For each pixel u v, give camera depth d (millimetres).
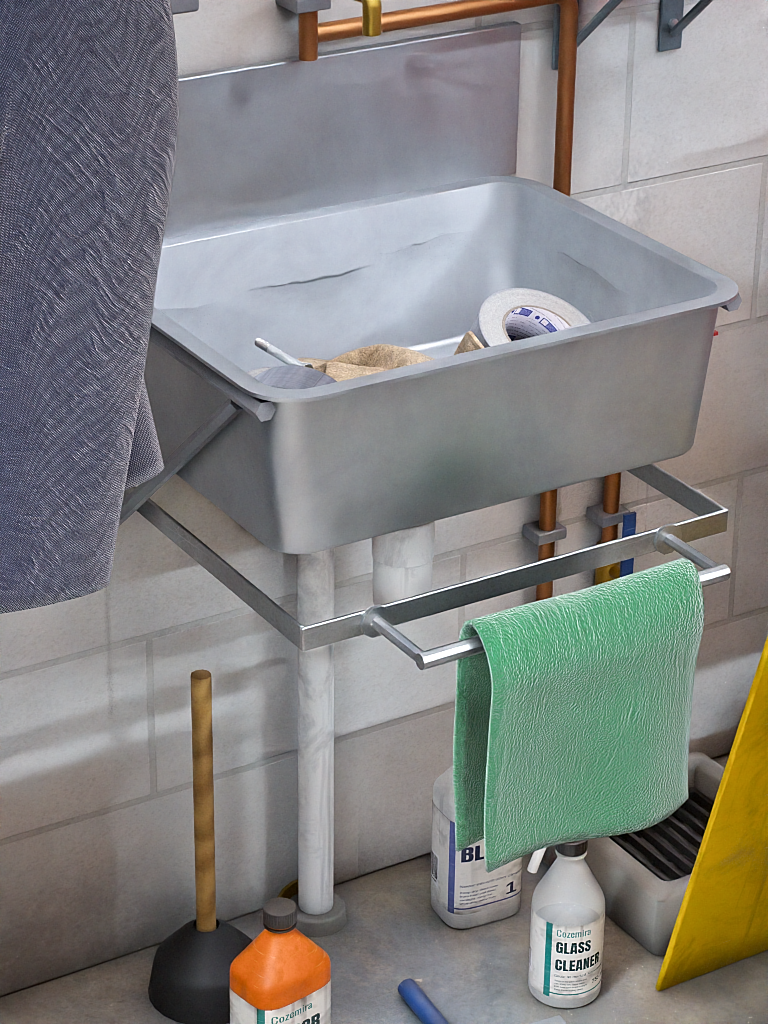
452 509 2445
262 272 2673
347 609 2952
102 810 2879
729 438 3165
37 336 2023
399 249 2752
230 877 3014
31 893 2871
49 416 2054
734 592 3272
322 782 2945
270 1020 2659
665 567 2447
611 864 3020
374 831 3106
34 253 1997
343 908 3034
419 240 2761
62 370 2049
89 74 1982
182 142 2592
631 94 2884
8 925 2871
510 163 2815
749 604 3295
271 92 2624
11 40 1923
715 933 2913
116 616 2788
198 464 2469
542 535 3019
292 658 2938
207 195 2631
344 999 2912
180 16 2553
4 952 2880
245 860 3016
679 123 2935
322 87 2653
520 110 2812
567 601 2392
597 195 2913
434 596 2426
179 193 2613
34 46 1938
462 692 2406
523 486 2480
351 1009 2896
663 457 2563
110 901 2934
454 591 2437
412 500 2414
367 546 2933
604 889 3046
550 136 2847
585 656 2388
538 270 2783
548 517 3018
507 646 2345
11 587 2086
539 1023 2847
